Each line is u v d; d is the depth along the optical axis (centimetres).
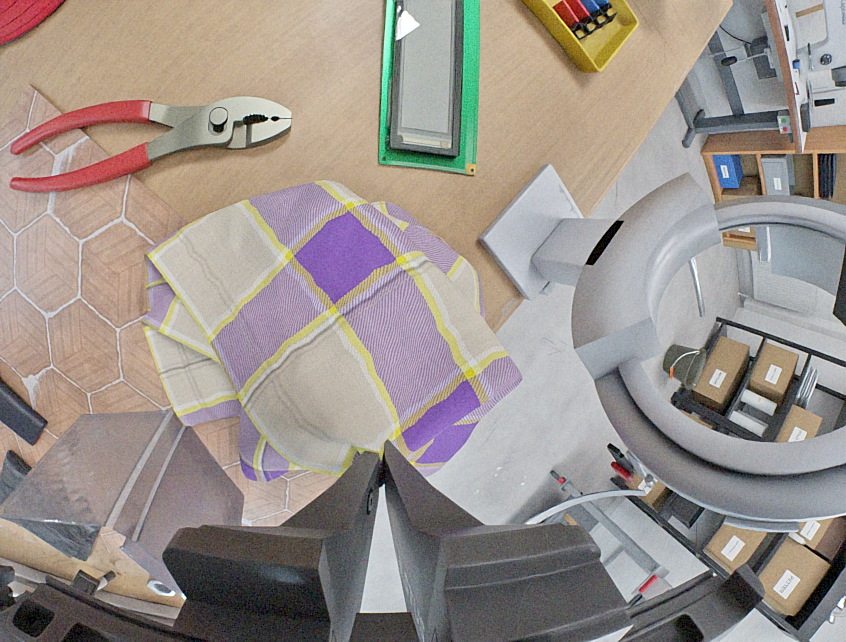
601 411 174.1
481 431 144.5
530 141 20.9
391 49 15.5
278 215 14.7
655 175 132.6
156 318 15.0
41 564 17.9
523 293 24.2
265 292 14.6
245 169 16.2
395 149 17.9
